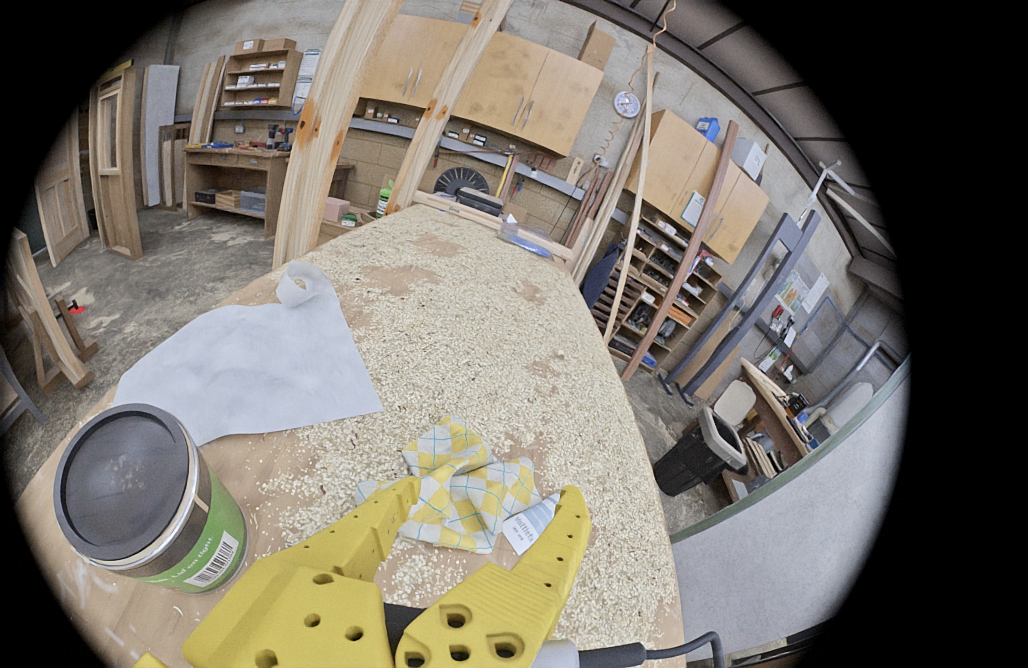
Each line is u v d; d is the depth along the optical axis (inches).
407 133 81.94
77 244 54.54
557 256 55.34
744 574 28.29
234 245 86.79
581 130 73.69
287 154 80.95
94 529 2.57
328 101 15.20
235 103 71.11
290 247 23.69
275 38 57.15
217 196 90.10
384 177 94.89
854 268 51.59
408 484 4.19
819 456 24.70
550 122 66.34
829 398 73.50
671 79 51.23
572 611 8.80
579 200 89.74
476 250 38.49
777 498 30.09
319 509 9.46
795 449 41.42
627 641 7.76
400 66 60.58
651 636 7.95
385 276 24.46
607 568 10.60
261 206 91.83
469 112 68.79
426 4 50.30
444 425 13.72
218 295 64.68
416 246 32.62
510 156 79.66
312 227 22.58
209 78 63.71
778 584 21.04
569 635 7.91
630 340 113.47
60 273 42.78
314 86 14.05
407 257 29.19
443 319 21.90
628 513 13.21
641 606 9.16
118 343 41.27
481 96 64.83
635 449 17.59
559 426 17.01
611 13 41.17
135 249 60.71
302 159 18.21
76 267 48.10
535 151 80.62
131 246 58.48
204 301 61.21
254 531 7.91
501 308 26.46
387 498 3.73
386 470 11.59
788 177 52.99
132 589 4.22
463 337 20.84
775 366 104.72
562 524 2.96
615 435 17.90
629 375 98.03
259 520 8.27
